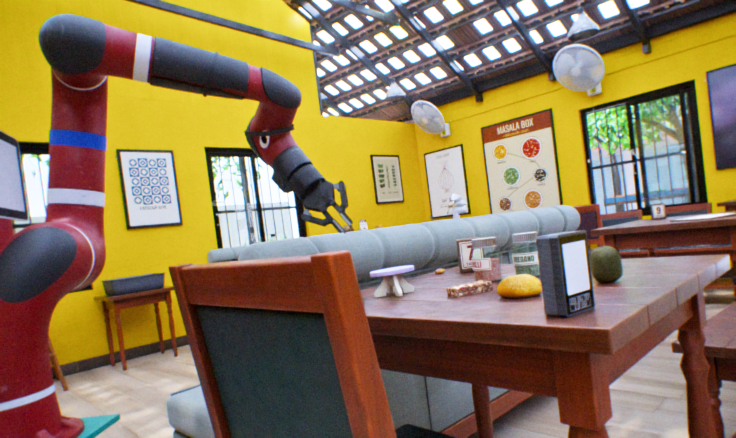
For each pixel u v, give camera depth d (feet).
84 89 3.350
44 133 13.553
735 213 7.776
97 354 14.062
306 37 20.083
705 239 7.574
